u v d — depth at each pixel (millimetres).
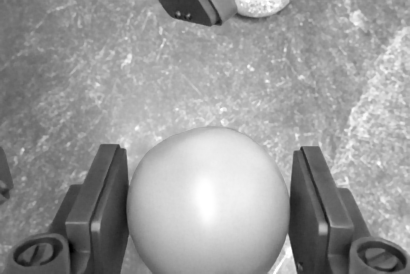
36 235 110
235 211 125
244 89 414
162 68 417
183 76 416
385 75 421
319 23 432
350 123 409
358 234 119
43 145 397
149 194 131
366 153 403
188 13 124
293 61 422
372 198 394
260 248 130
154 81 414
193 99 411
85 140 399
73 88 410
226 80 416
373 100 415
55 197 386
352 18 434
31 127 400
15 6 427
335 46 427
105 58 418
